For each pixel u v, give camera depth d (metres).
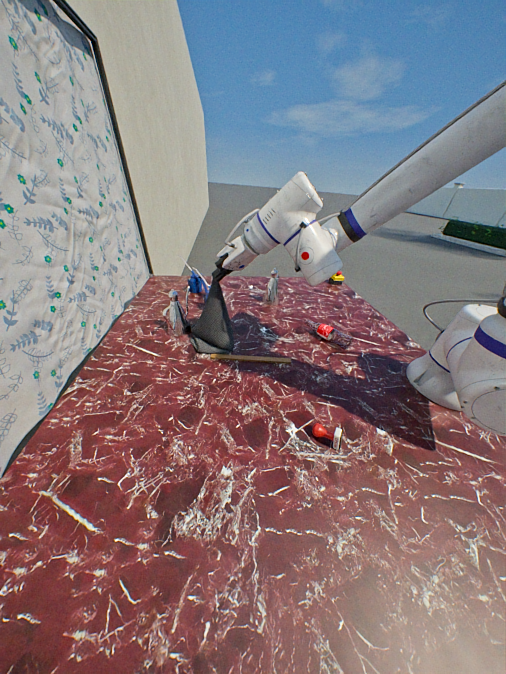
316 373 0.697
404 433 0.544
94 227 0.741
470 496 0.438
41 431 0.482
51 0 0.577
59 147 0.589
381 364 0.758
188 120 4.331
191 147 4.680
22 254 0.480
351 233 0.549
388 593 0.323
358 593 0.321
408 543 0.372
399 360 0.783
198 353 0.735
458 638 0.295
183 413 0.545
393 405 0.613
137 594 0.306
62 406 0.536
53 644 0.269
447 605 0.318
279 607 0.305
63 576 0.314
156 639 0.277
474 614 0.313
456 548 0.371
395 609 0.311
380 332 0.933
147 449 0.467
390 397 0.637
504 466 0.493
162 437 0.491
